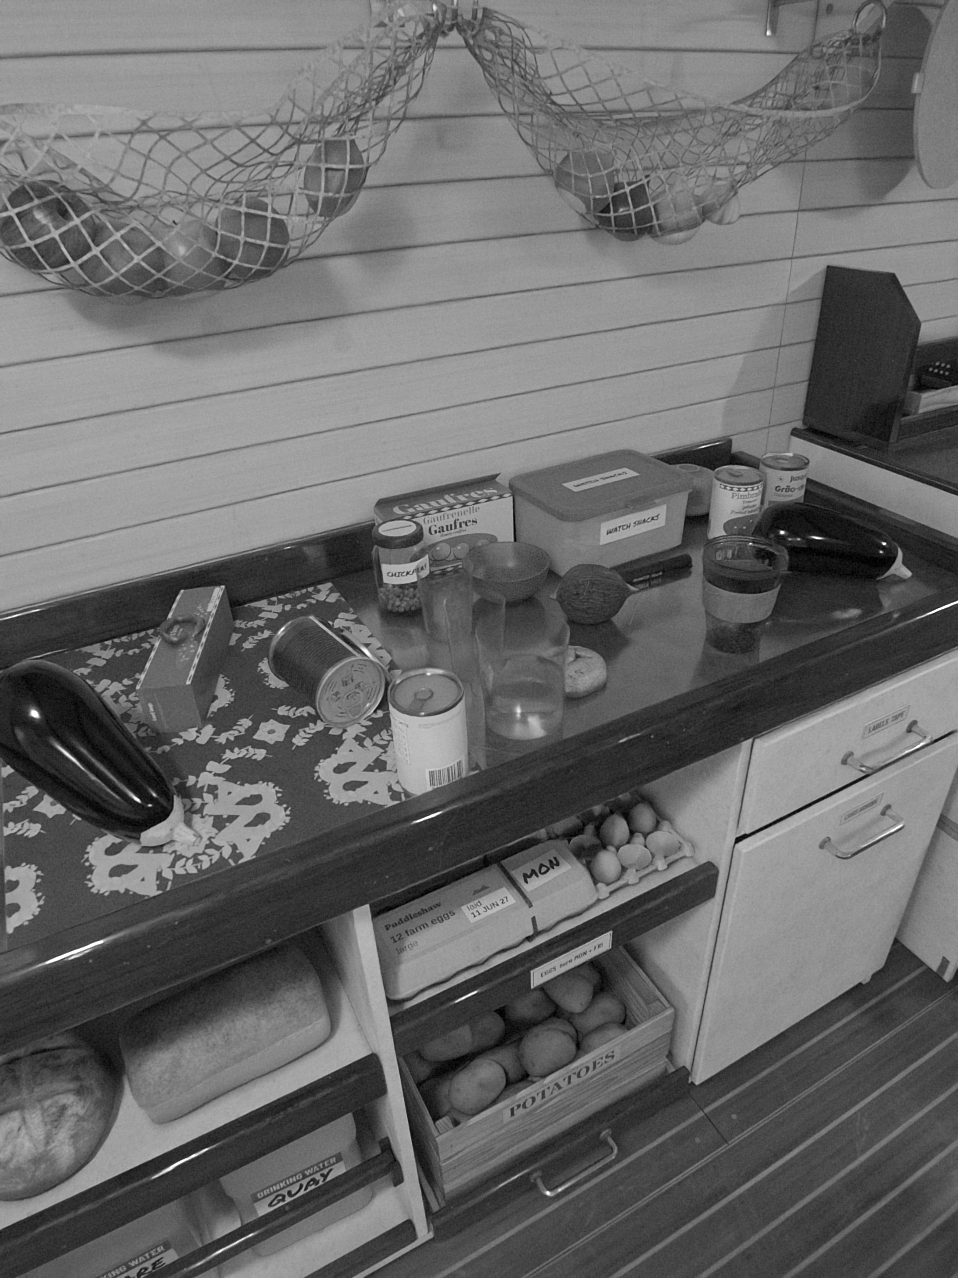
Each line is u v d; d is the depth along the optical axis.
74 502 1.011
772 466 1.246
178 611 1.021
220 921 0.675
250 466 1.098
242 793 0.826
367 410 1.140
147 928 0.644
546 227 1.138
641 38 1.075
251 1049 0.897
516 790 0.776
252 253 0.787
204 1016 0.898
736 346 1.400
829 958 1.381
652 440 1.408
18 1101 0.849
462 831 0.766
